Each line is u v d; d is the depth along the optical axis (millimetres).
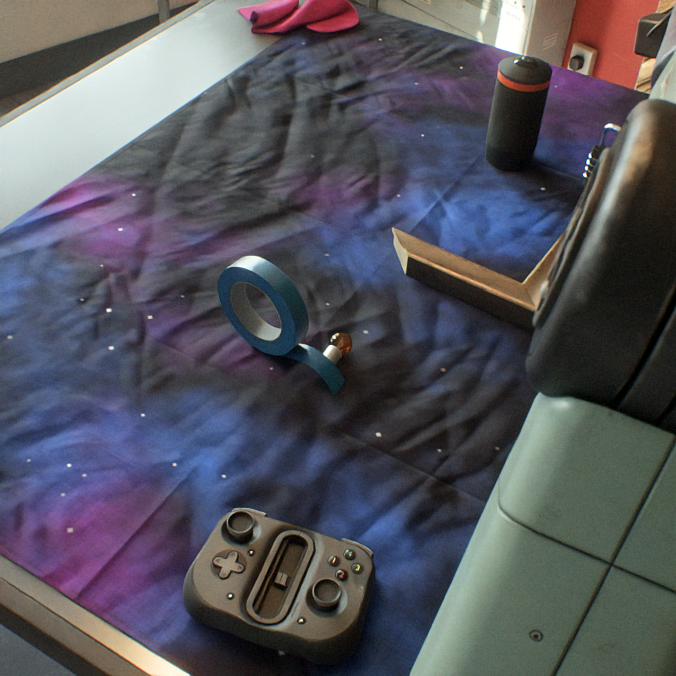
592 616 303
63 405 858
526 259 1042
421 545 767
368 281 1003
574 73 1354
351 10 1442
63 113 1219
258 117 1230
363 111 1252
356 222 1076
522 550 303
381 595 733
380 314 966
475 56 1378
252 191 1111
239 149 1174
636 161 263
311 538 733
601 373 274
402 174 1150
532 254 1048
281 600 704
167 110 1236
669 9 2432
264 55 1351
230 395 876
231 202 1093
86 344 916
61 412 852
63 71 2946
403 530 777
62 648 697
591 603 302
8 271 988
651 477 284
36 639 718
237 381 890
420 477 817
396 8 2958
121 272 995
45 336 921
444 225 1080
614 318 263
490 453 840
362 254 1035
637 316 261
